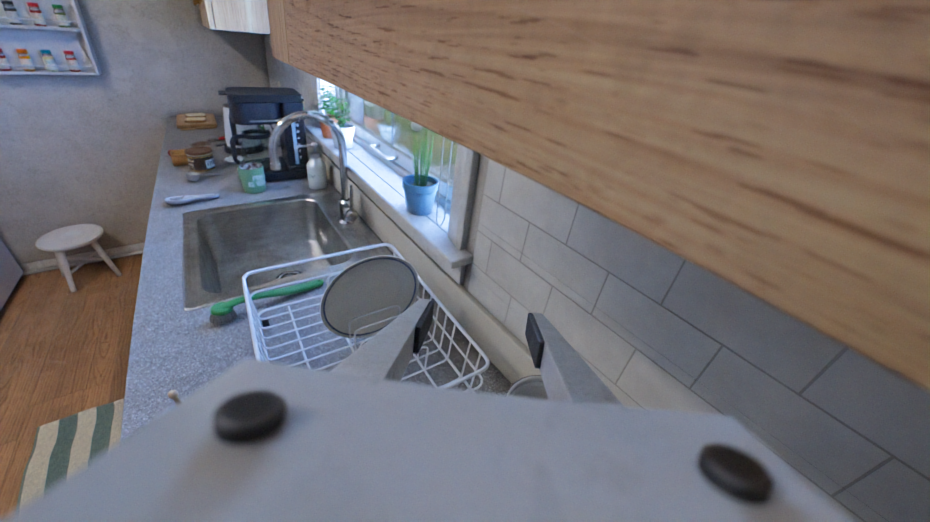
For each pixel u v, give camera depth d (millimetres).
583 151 61
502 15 68
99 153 1805
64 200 1800
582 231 456
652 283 392
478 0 73
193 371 569
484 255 649
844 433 270
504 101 74
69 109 1641
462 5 77
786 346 295
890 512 252
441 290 797
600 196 61
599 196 61
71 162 1745
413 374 616
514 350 621
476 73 79
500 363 669
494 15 70
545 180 70
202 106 2011
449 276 765
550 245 509
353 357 88
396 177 994
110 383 1375
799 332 284
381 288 647
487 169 584
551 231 501
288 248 1222
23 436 1132
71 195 1810
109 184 1900
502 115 76
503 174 555
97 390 1337
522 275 575
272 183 1292
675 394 397
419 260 855
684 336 373
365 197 1071
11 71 1408
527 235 543
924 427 228
